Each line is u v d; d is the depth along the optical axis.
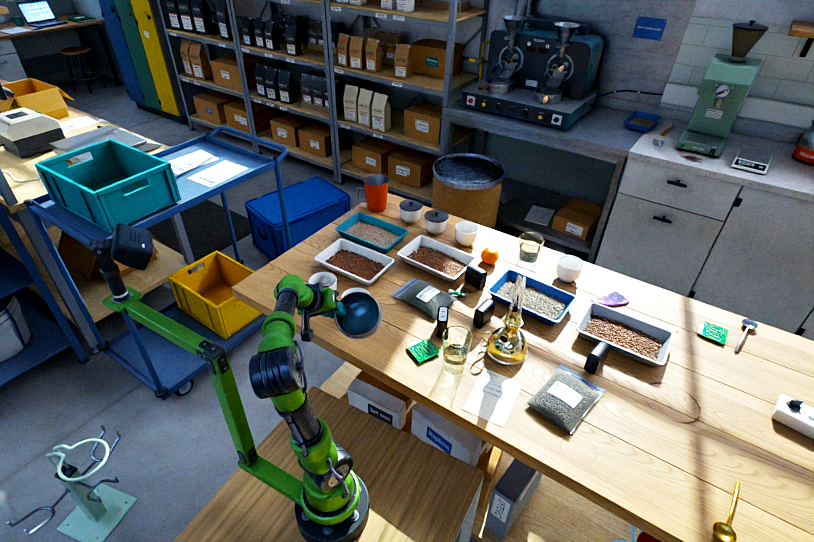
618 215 2.671
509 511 1.421
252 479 1.194
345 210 3.275
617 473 1.043
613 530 1.558
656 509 0.982
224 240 3.340
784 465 1.062
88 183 1.953
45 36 5.760
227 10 3.914
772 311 2.459
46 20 5.492
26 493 1.919
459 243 1.720
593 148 2.545
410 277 1.577
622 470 1.048
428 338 1.346
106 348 2.314
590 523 1.575
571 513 1.600
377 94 3.441
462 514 1.133
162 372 2.238
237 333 2.446
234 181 2.019
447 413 1.178
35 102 2.573
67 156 1.854
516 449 1.091
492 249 1.621
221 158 2.230
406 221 1.824
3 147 2.357
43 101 2.601
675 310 1.464
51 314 2.744
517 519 1.582
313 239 1.747
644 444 1.100
